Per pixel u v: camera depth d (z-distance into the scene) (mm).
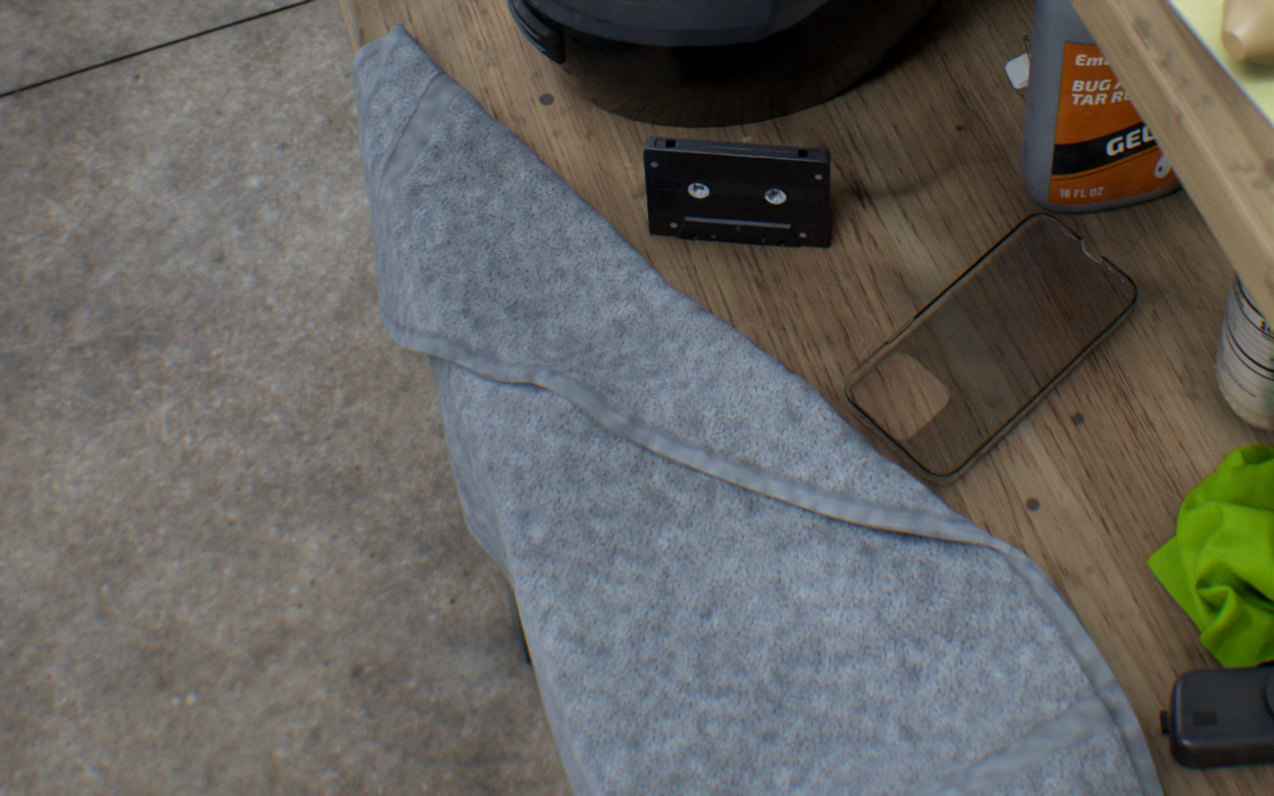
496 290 1142
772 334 1130
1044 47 1109
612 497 1052
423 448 2167
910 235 1172
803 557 1012
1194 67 500
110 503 2118
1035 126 1149
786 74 1188
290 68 2531
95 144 2453
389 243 1187
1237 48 486
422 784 1910
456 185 1185
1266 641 982
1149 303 1136
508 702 1969
